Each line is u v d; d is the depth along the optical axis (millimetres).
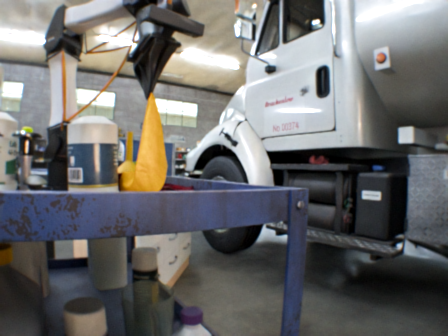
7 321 264
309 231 2025
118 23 7693
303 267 405
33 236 226
